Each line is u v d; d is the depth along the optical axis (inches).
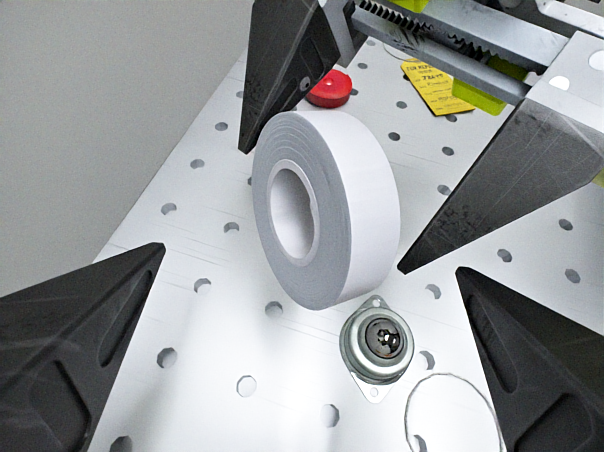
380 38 5.30
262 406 7.93
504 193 3.67
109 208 9.42
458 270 3.83
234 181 11.28
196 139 12.13
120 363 2.94
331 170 3.69
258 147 5.31
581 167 3.34
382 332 7.82
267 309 9.58
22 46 5.93
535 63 4.01
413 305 9.52
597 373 2.27
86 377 2.45
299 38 4.69
